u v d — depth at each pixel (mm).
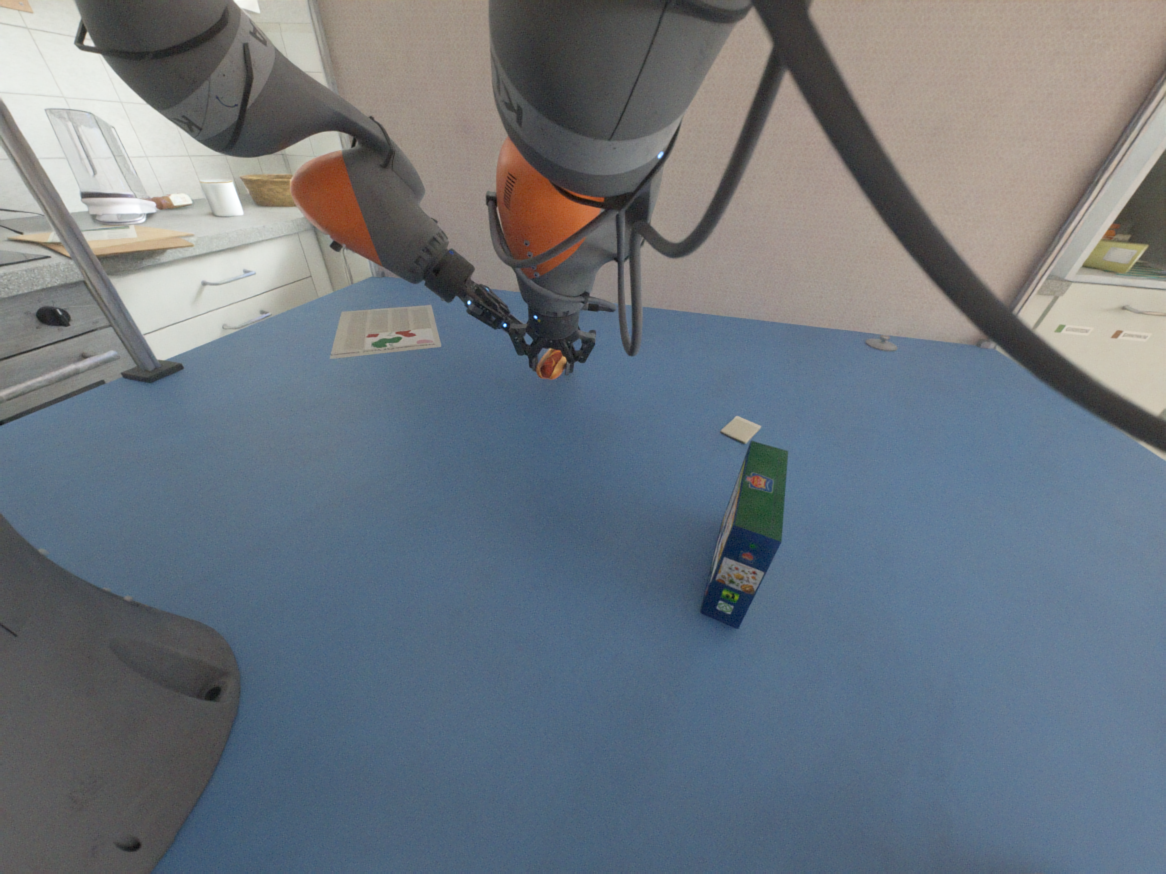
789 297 1063
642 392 755
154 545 438
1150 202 1316
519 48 213
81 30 372
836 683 353
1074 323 1144
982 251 921
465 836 266
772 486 367
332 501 501
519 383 763
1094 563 473
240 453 567
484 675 346
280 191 1472
